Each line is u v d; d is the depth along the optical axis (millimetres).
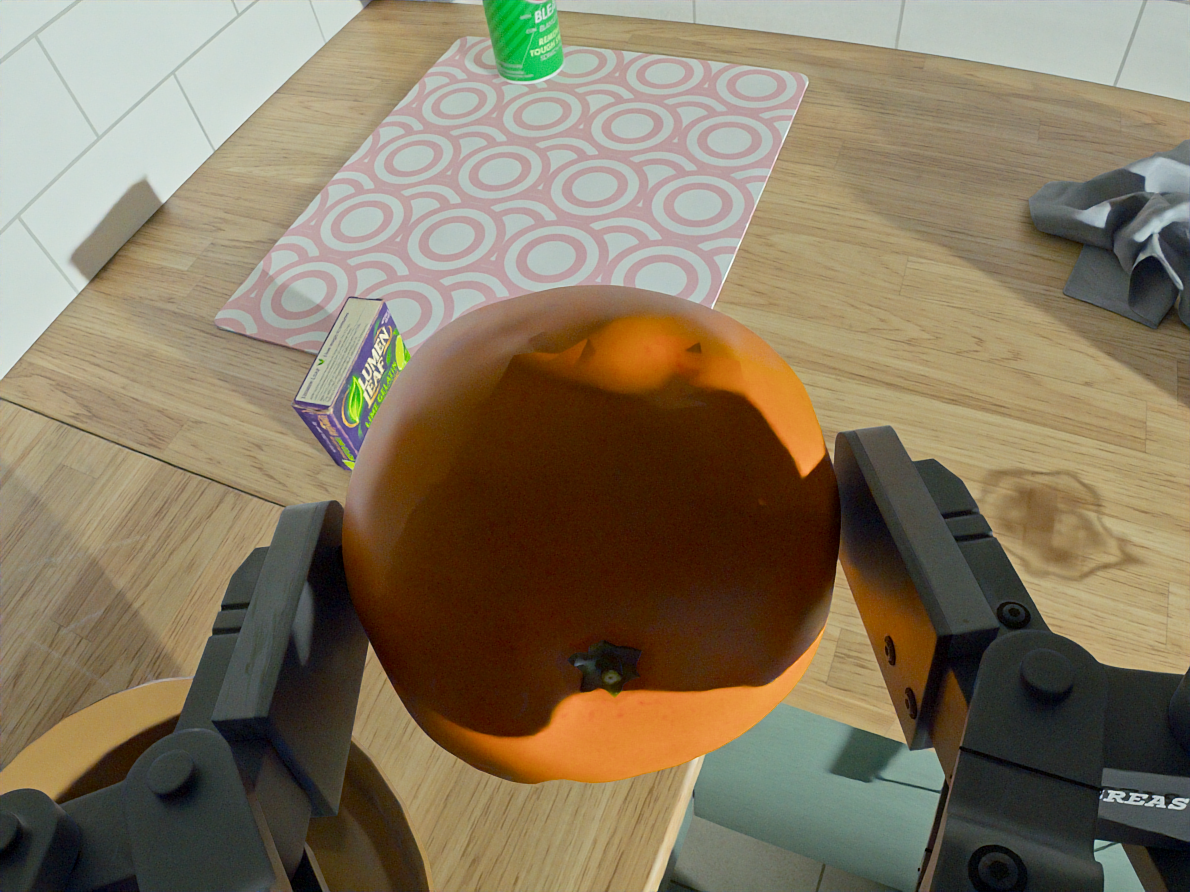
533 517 87
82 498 544
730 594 92
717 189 638
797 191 631
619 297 100
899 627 92
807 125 678
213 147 768
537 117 725
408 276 624
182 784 75
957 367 516
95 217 669
